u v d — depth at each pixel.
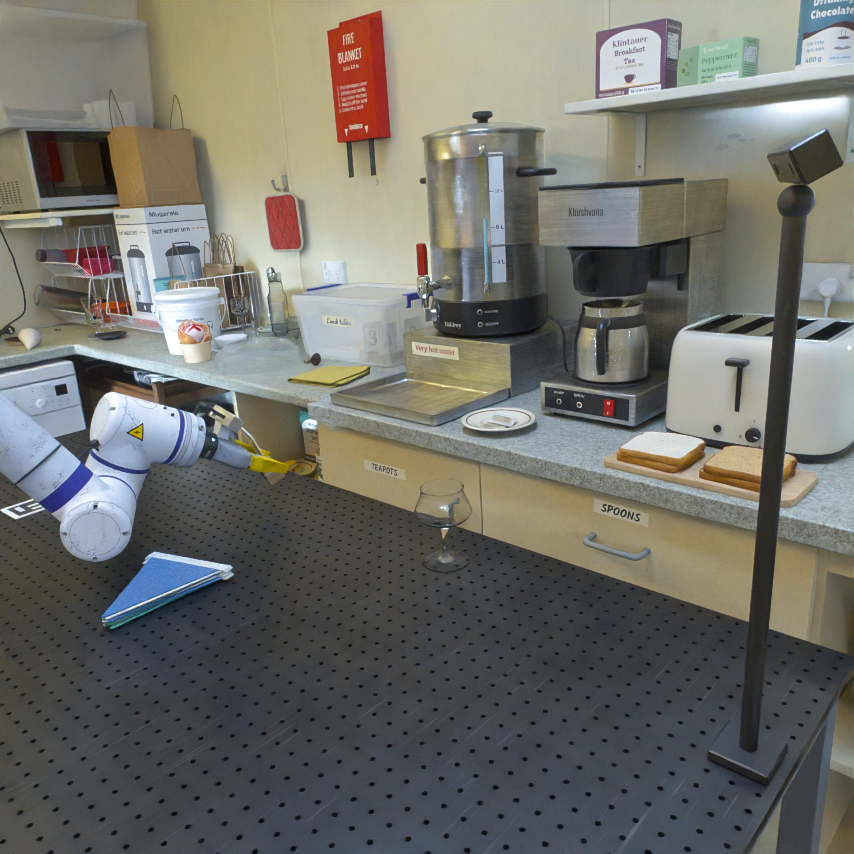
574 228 1.334
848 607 1.174
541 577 1.136
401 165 2.137
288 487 1.549
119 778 0.785
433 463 1.493
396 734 0.823
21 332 2.636
